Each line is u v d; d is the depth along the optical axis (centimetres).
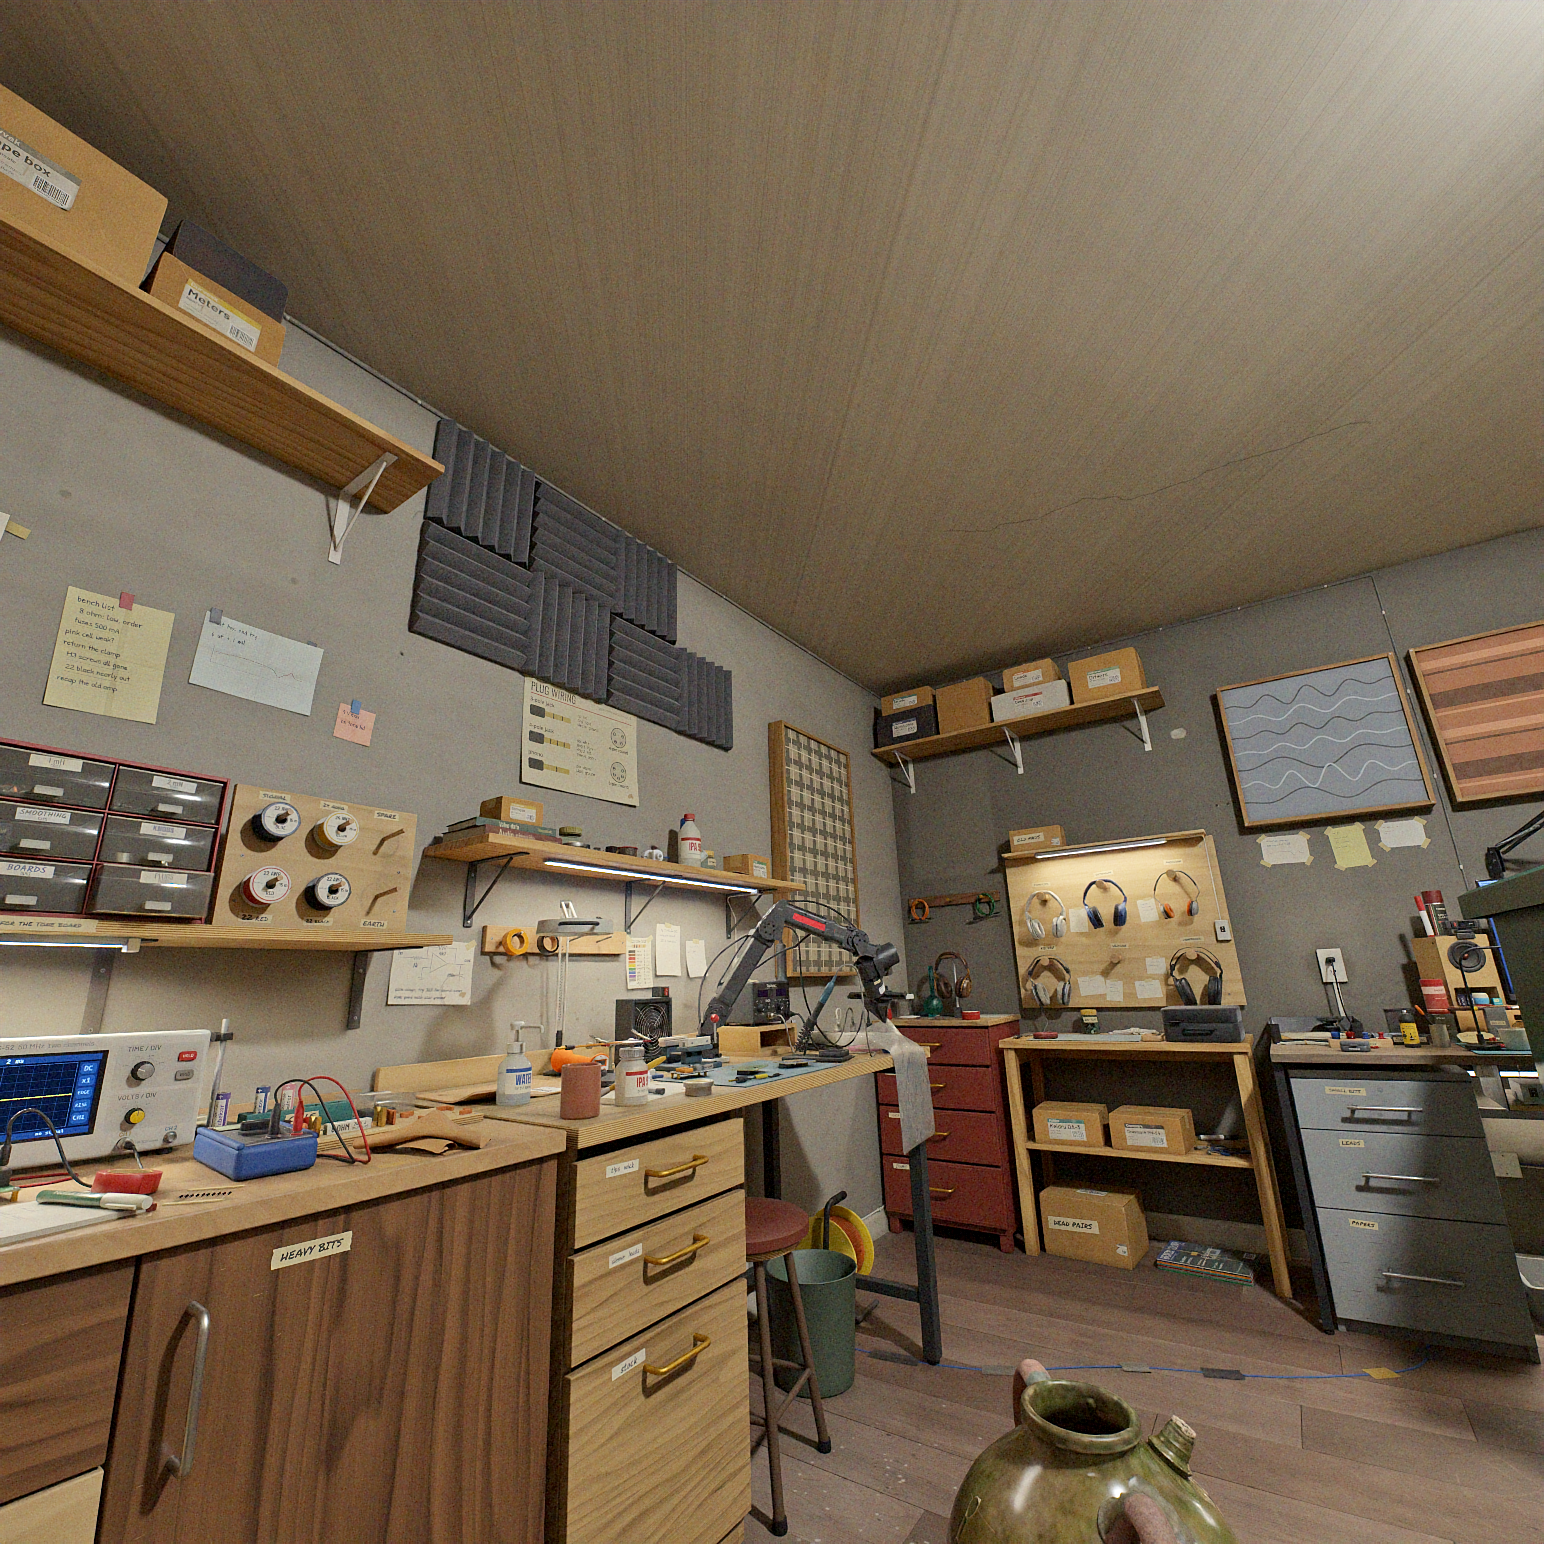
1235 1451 145.6
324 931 113.3
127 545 124.0
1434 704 249.7
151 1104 91.4
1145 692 291.1
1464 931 216.9
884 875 348.6
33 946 104.8
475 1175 93.1
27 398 115.8
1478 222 141.5
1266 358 175.1
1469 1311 176.5
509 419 188.6
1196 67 116.2
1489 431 200.2
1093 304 160.0
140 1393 62.8
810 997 275.1
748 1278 206.2
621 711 219.6
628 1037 176.6
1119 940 294.7
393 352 166.9
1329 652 276.2
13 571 110.7
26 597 111.5
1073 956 303.6
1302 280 154.5
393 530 167.8
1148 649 316.0
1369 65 115.6
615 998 196.1
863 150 128.3
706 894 236.2
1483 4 107.1
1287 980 261.7
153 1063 92.4
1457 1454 139.3
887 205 138.0
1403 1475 134.8
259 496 144.1
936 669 353.5
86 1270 61.8
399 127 121.9
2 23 104.1
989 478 217.2
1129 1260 240.4
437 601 170.3
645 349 168.9
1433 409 192.0
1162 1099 276.2
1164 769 301.8
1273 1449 145.4
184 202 131.8
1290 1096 249.4
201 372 126.3
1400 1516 124.4
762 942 193.5
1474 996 211.7
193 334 118.8
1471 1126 184.3
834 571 265.3
